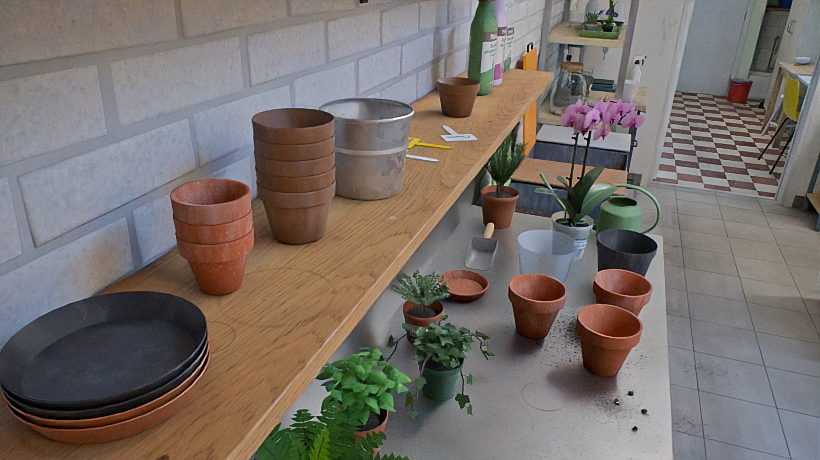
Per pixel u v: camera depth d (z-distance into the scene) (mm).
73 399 420
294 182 657
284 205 669
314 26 915
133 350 472
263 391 473
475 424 1133
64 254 554
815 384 2695
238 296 598
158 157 646
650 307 1537
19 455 406
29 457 405
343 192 840
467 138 1126
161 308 511
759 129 6801
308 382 512
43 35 497
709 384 2668
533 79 1693
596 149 2887
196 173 715
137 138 614
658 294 1598
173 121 664
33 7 485
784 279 3583
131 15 580
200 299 591
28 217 514
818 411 2533
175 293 599
